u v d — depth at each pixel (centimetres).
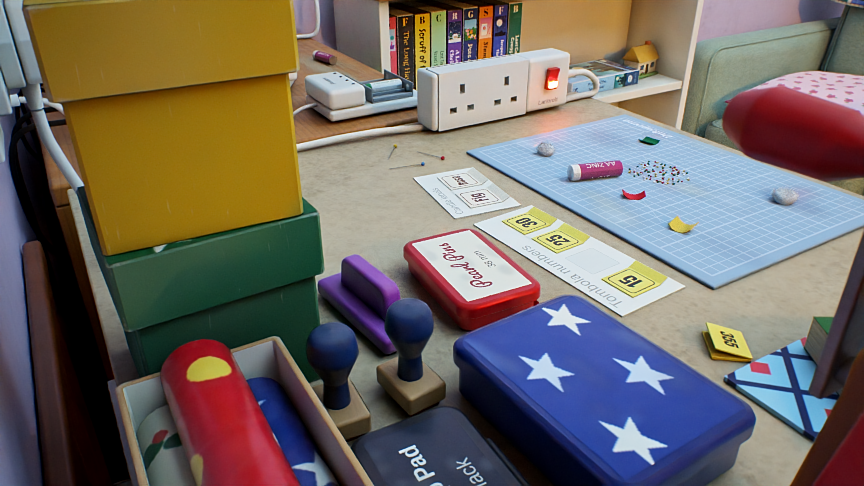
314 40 119.1
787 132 16.3
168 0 25.5
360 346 40.5
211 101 28.2
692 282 46.4
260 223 31.7
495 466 29.9
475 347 34.6
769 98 16.9
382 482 29.2
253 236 31.5
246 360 32.7
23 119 76.8
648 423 29.7
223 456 24.7
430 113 72.0
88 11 24.5
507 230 53.2
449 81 71.0
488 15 127.5
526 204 57.6
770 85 165.2
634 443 28.7
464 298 41.0
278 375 34.0
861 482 10.9
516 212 55.9
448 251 46.1
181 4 25.8
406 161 66.5
